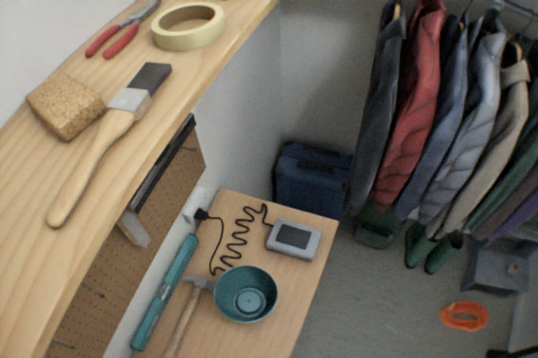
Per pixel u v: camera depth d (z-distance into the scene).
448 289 1.736
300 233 1.016
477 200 0.937
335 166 1.661
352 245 1.967
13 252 0.256
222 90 1.013
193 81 0.376
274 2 0.509
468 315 1.618
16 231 0.269
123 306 0.739
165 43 0.411
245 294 0.937
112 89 0.380
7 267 0.246
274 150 1.806
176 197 0.878
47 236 0.266
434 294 1.731
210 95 0.950
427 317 1.653
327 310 1.744
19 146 0.337
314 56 1.398
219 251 1.039
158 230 0.829
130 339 0.844
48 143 0.335
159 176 0.686
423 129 0.825
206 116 0.965
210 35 0.413
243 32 0.438
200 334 0.883
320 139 1.800
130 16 0.471
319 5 1.191
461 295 1.700
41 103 0.337
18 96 0.379
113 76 0.396
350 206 2.125
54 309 0.228
